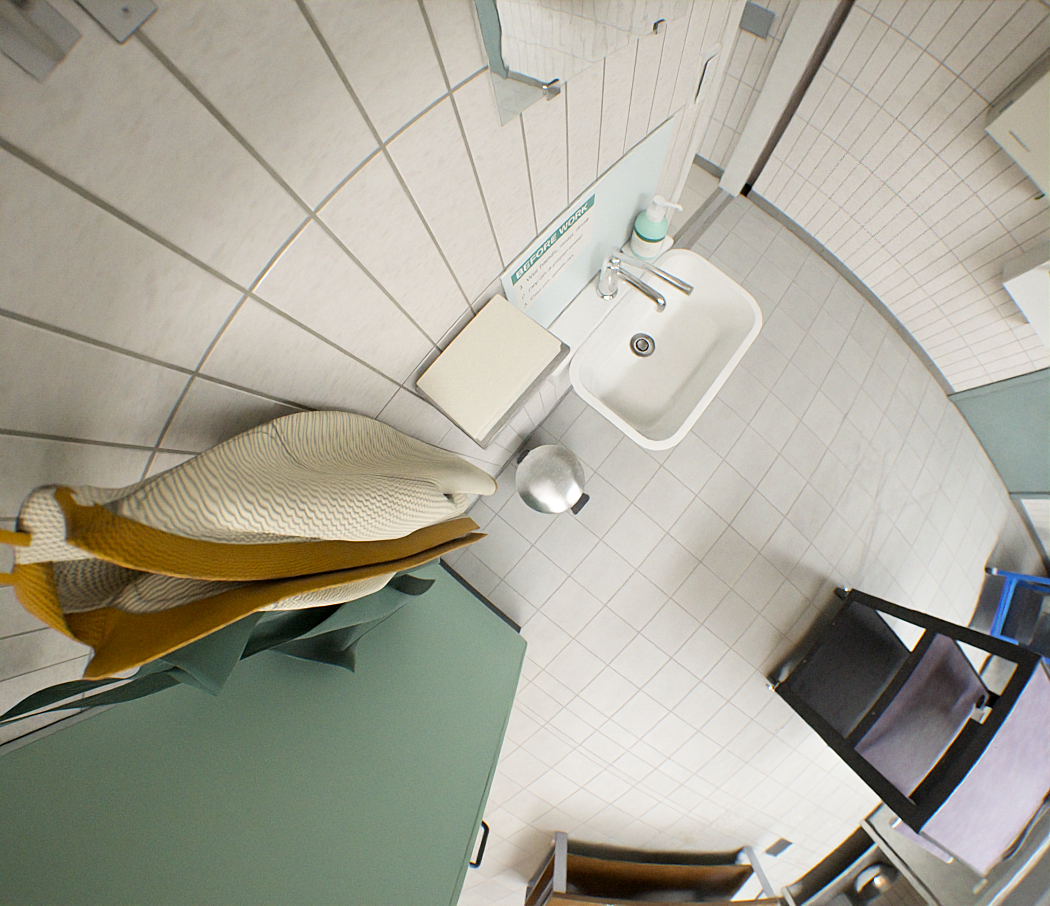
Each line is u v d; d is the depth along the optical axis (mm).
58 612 91
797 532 1460
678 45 313
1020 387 906
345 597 342
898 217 987
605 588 1536
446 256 358
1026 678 378
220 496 180
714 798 1384
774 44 762
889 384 1443
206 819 237
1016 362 866
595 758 1475
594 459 1580
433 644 986
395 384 458
